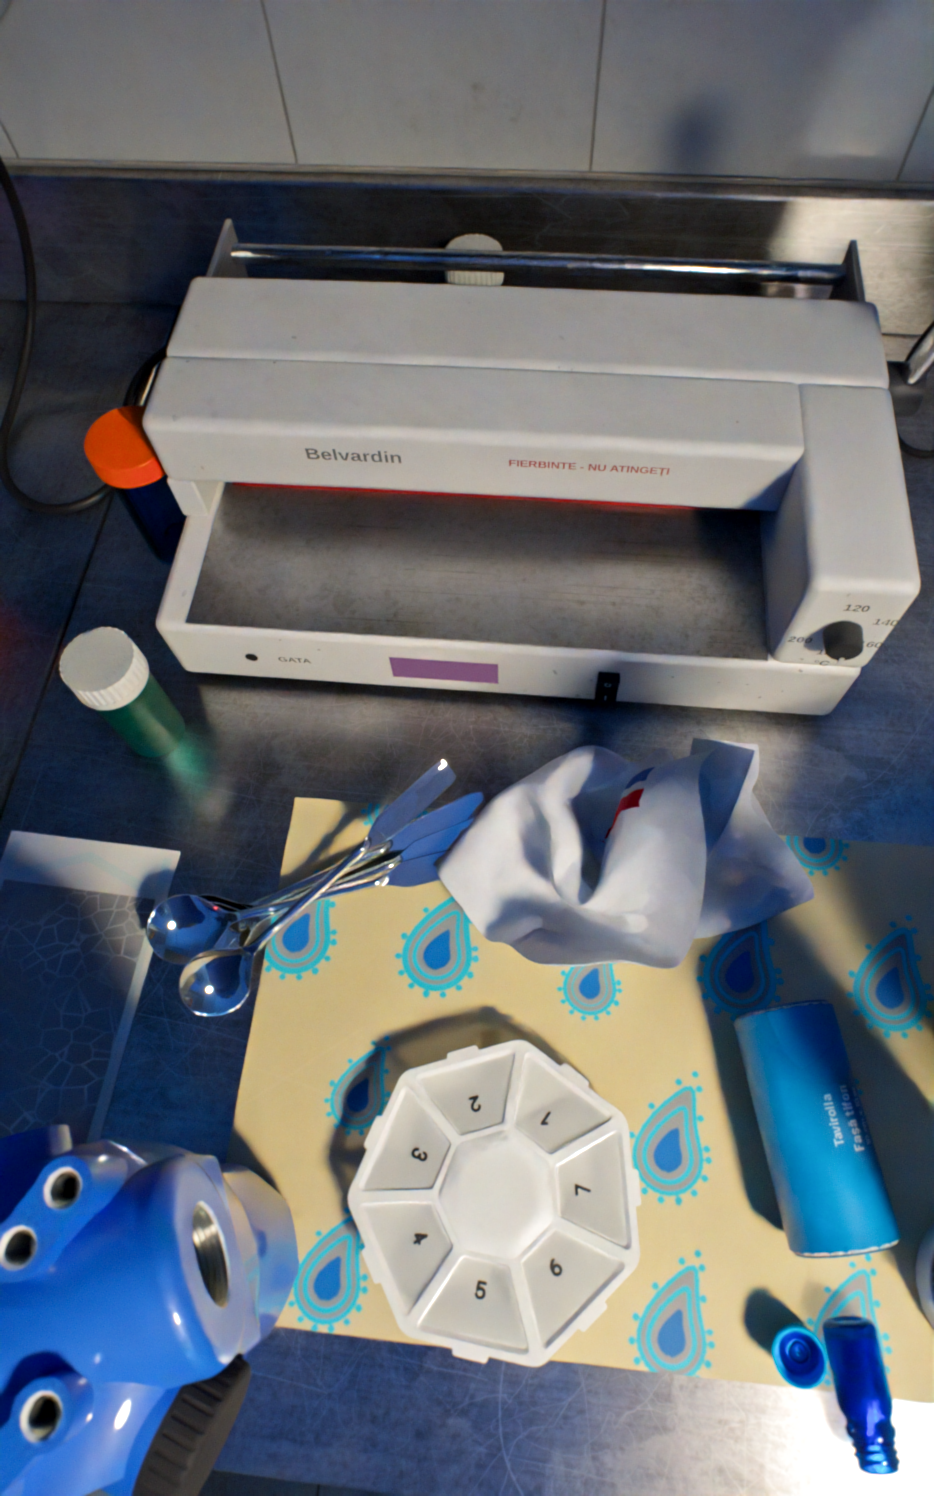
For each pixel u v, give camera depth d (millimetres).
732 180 555
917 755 489
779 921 449
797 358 440
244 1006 441
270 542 489
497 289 469
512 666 472
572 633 457
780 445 415
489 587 471
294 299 471
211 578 480
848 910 450
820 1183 357
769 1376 365
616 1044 425
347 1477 357
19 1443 193
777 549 443
